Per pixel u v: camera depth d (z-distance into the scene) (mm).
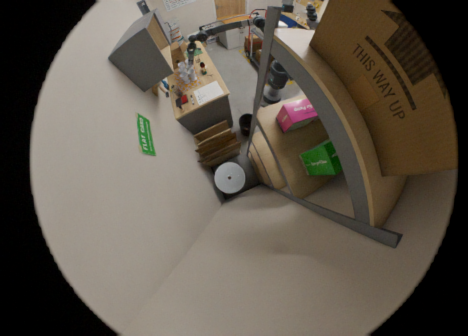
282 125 538
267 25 152
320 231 258
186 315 90
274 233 376
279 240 320
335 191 413
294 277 157
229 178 1429
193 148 1361
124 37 218
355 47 77
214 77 1149
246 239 415
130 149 384
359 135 134
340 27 72
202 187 1113
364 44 59
